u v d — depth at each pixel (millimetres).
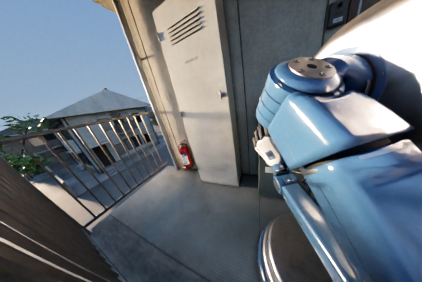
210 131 1057
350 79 138
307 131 122
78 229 821
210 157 1215
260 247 619
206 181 1471
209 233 857
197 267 669
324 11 606
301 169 303
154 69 1274
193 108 1013
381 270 79
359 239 93
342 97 116
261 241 645
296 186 348
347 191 95
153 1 937
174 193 1375
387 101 126
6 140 637
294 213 311
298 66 142
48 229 441
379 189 84
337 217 116
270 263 478
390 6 108
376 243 80
